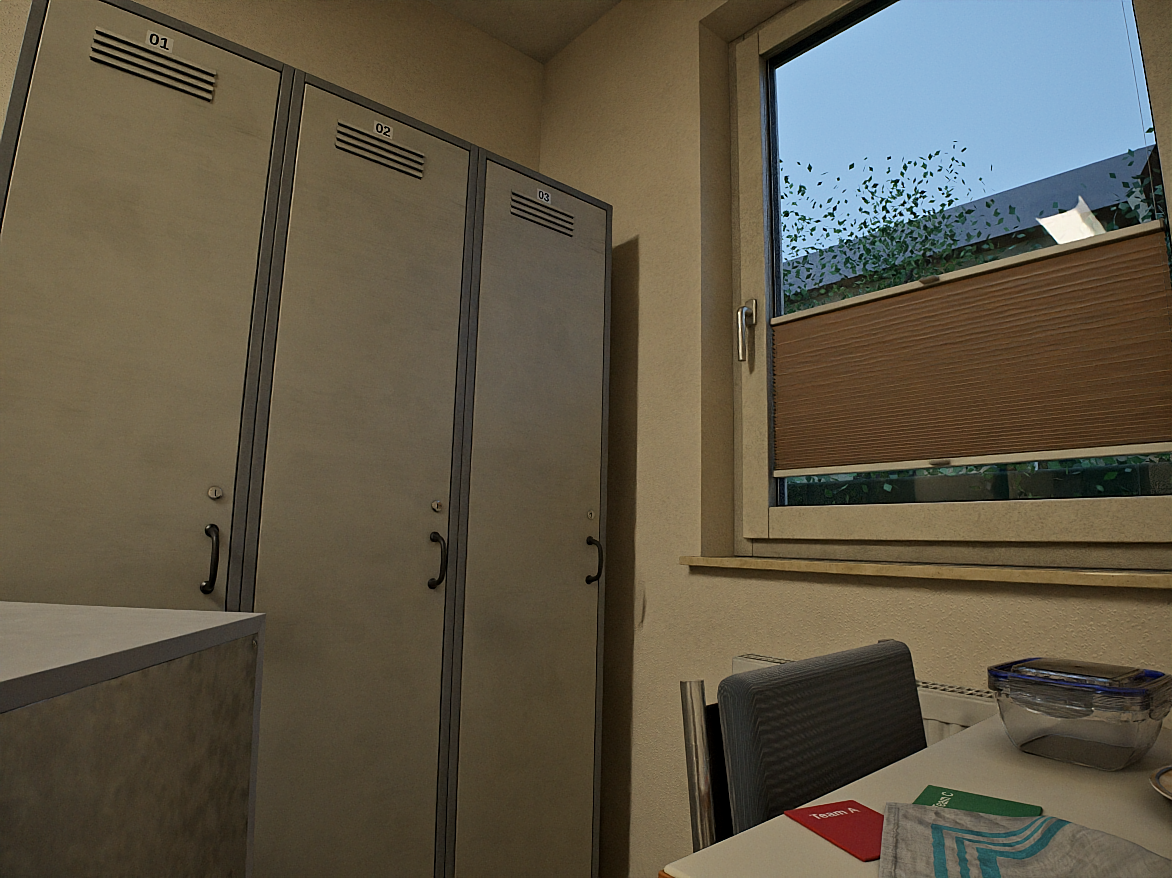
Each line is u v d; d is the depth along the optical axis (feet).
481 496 4.569
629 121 6.220
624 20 6.445
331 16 5.870
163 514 3.334
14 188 3.018
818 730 2.132
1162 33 3.364
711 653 4.863
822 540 4.723
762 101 5.492
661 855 4.995
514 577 4.684
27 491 2.972
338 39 5.899
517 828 4.512
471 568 4.470
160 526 3.321
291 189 3.902
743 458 5.231
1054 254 3.734
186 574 3.378
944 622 3.667
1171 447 3.224
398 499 4.178
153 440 3.334
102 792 1.605
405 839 3.995
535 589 4.790
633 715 5.378
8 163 3.007
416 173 4.448
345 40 5.942
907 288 4.383
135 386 3.300
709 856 1.482
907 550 4.258
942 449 4.166
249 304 3.696
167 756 1.904
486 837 4.352
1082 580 3.083
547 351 5.051
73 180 3.181
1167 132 3.325
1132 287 3.449
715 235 5.516
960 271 4.128
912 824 1.621
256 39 5.419
